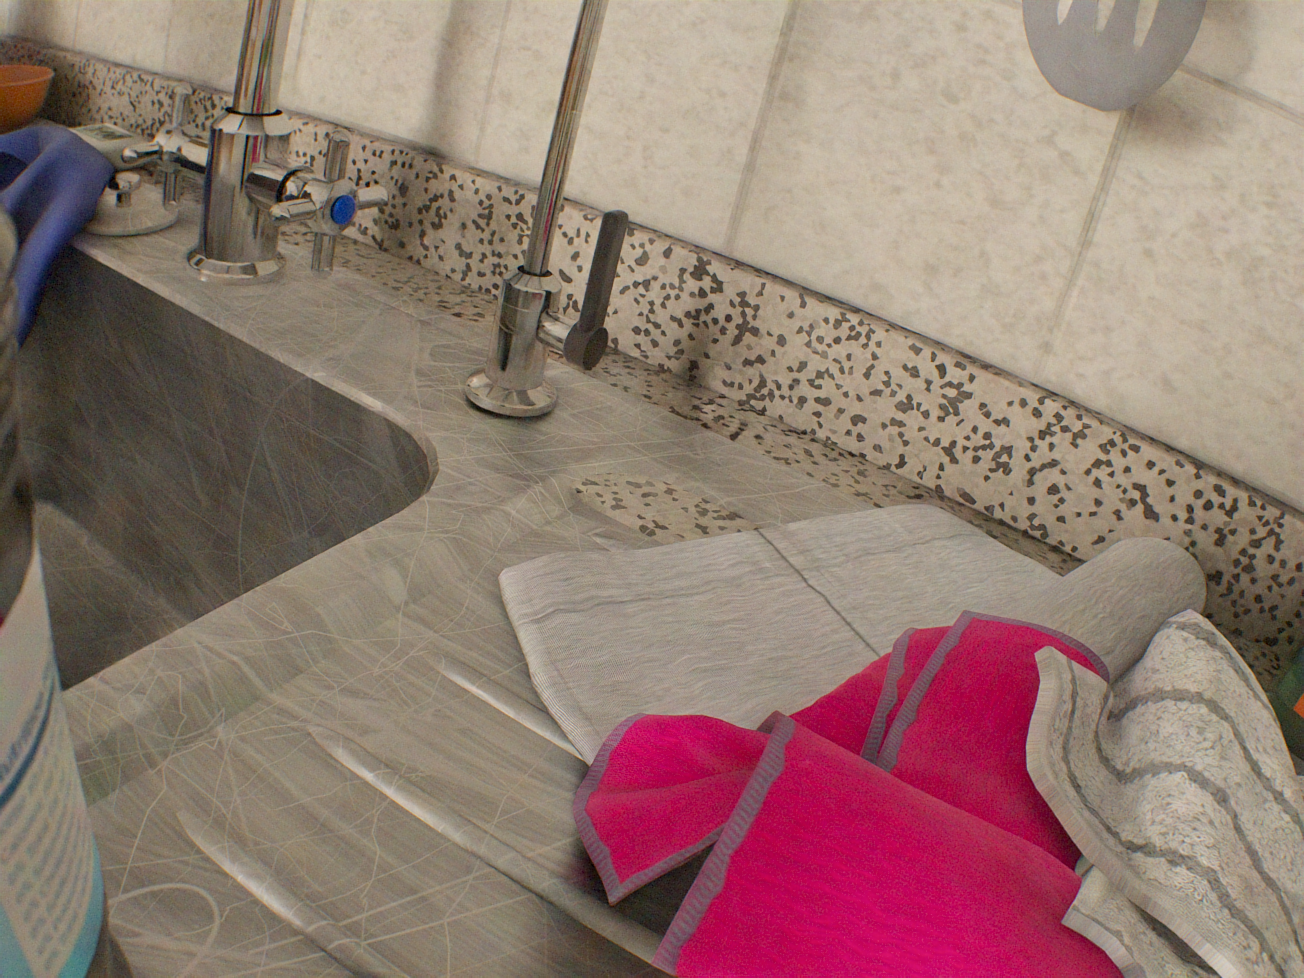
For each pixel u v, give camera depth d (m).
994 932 0.166
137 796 0.201
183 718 0.223
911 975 0.159
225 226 0.442
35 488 0.529
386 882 0.204
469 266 0.518
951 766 0.241
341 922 0.191
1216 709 0.242
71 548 0.510
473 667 0.275
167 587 0.489
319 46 0.535
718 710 0.273
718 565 0.336
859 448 0.447
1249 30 0.316
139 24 0.610
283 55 0.423
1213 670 0.257
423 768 0.237
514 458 0.371
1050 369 0.405
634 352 0.487
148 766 0.210
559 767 0.250
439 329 0.460
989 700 0.259
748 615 0.317
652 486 0.382
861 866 0.174
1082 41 0.296
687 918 0.163
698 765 0.231
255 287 0.456
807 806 0.182
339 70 0.533
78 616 0.465
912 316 0.427
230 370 0.420
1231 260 0.352
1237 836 0.210
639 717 0.240
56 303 0.482
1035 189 0.384
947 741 0.249
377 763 0.231
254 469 0.427
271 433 0.416
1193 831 0.206
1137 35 0.341
